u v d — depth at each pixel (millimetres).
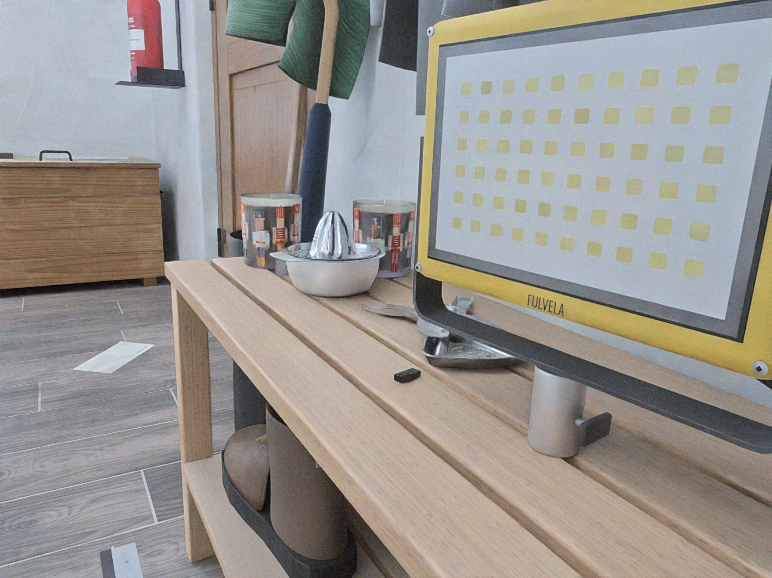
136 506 981
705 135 235
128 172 2213
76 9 2402
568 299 297
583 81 274
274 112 1465
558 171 292
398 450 332
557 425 326
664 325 259
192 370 786
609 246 274
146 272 2332
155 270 2347
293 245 687
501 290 333
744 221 227
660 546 260
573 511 283
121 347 1690
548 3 288
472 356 479
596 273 282
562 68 283
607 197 272
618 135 264
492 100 319
